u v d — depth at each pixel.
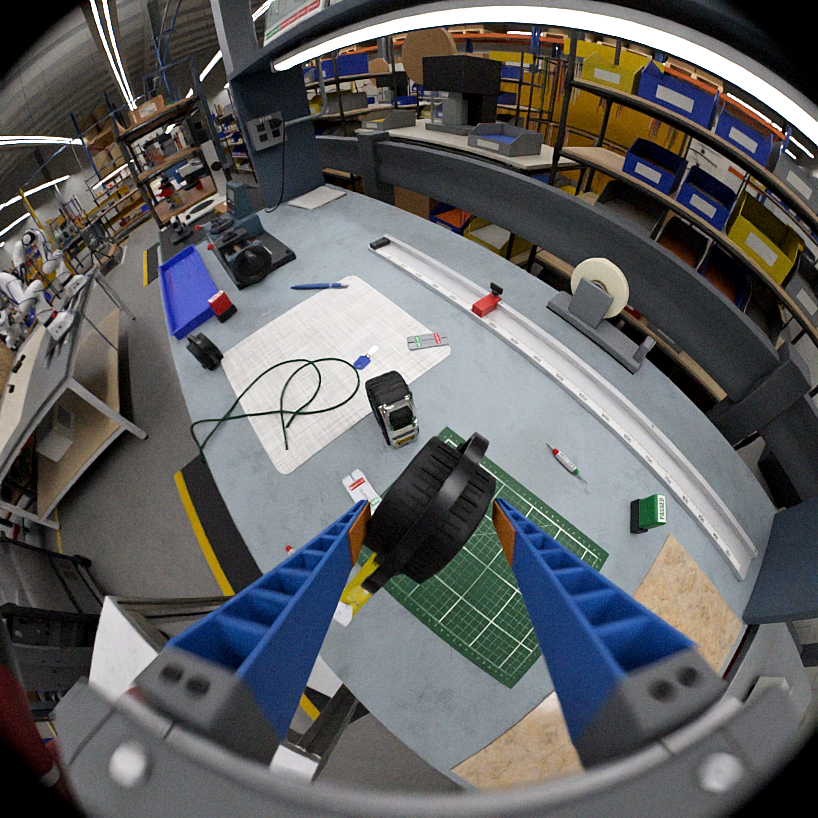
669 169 0.713
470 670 0.267
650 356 1.289
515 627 0.288
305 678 0.052
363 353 0.500
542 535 0.090
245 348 0.528
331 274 0.624
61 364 0.878
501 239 1.673
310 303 0.576
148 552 1.124
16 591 0.332
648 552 0.310
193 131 0.664
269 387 0.477
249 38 0.884
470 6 0.106
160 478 1.335
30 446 1.217
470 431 0.422
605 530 0.336
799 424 0.290
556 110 1.875
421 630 0.297
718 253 0.770
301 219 0.800
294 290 0.606
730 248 0.542
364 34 0.199
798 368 0.253
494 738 0.212
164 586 1.042
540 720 0.216
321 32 0.228
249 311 0.585
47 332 1.122
